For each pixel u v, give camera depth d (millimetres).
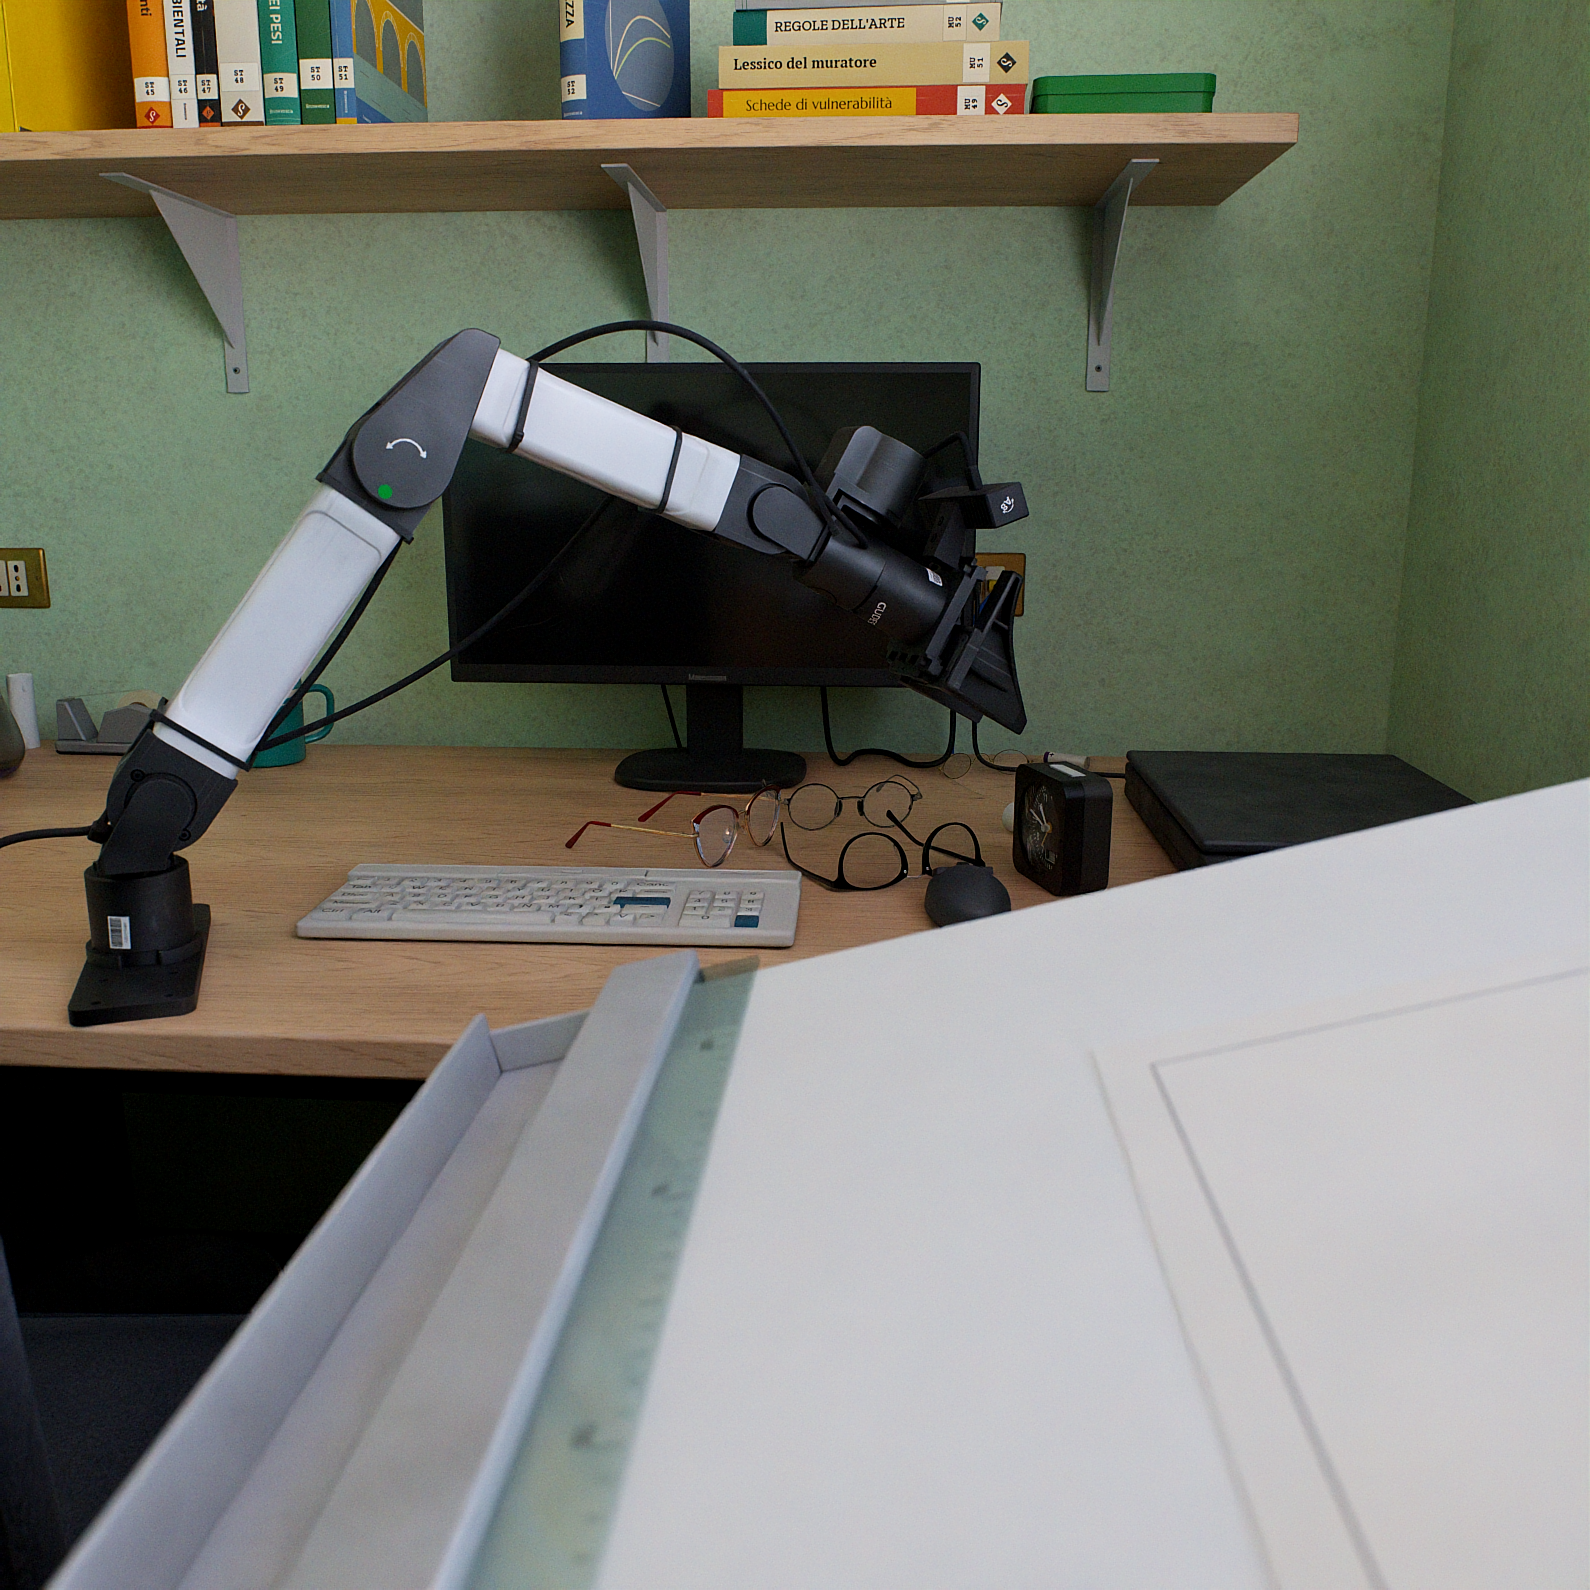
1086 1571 225
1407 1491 223
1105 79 1300
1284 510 1556
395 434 861
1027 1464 252
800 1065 456
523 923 961
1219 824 1088
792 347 1551
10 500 1648
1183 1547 224
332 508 869
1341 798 1175
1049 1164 353
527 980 893
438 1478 275
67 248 1577
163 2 1255
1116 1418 258
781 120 1219
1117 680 1611
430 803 1361
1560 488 1195
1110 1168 344
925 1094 411
